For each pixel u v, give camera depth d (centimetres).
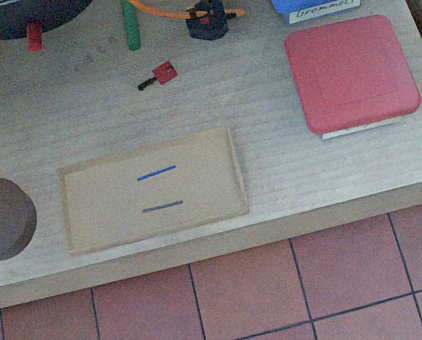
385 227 81.5
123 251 57.7
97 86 64.3
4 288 57.9
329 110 55.6
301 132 61.8
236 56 65.2
